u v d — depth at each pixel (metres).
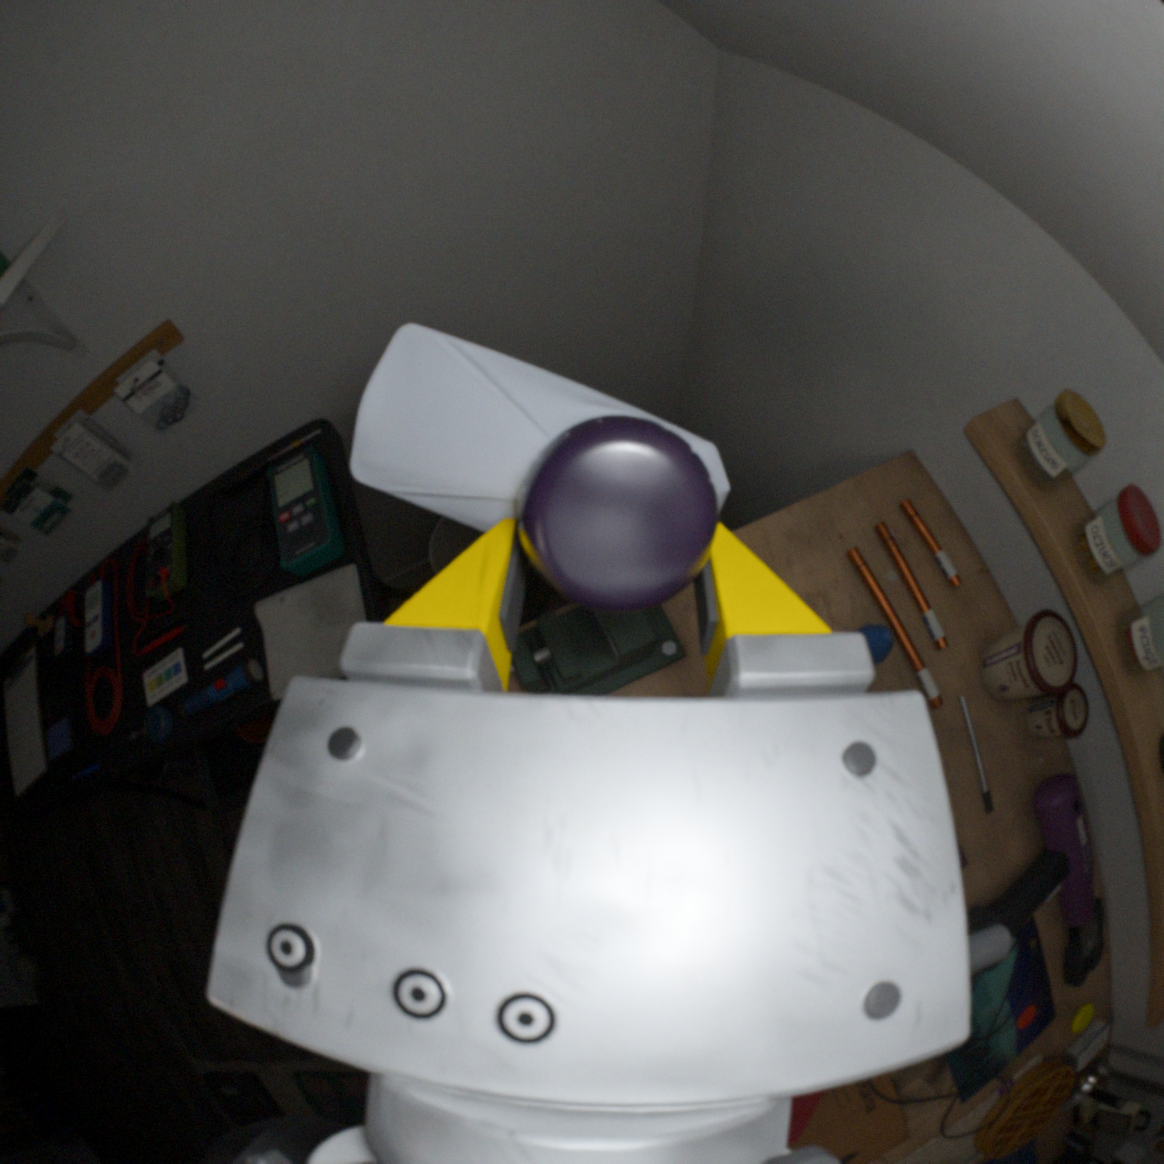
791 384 0.753
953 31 0.092
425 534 1.275
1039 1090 0.177
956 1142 0.199
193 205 0.362
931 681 0.439
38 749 0.591
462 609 0.108
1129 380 0.211
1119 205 0.099
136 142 0.239
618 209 0.652
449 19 0.293
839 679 0.086
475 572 0.117
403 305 0.672
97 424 0.503
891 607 0.471
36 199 0.194
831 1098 0.290
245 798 1.257
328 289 0.584
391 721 0.080
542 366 0.926
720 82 0.450
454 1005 0.051
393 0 0.244
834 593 0.497
